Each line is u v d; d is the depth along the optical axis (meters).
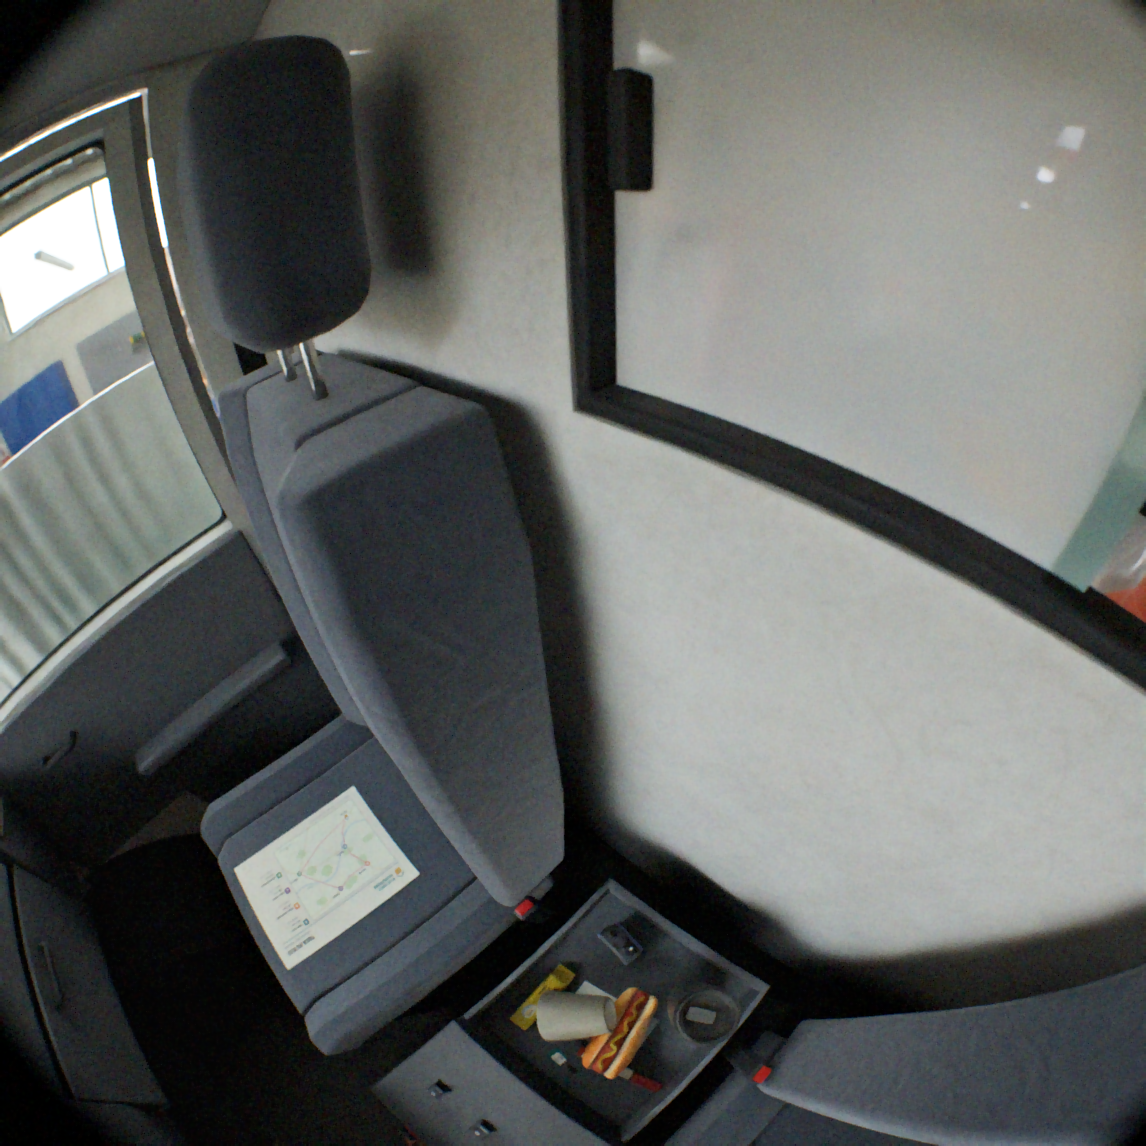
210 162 0.104
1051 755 0.142
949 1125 0.080
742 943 0.783
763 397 0.194
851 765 0.250
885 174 0.103
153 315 0.378
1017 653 0.141
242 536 0.673
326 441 0.219
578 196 0.166
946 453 0.148
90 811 0.454
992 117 0.064
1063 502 0.119
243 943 0.651
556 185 0.166
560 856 0.567
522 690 0.308
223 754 0.763
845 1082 0.201
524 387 0.265
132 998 0.308
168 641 0.595
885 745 0.221
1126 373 0.080
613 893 0.590
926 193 0.098
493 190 0.188
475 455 0.236
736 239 0.156
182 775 0.672
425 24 0.126
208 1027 0.424
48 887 0.243
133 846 0.569
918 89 0.073
